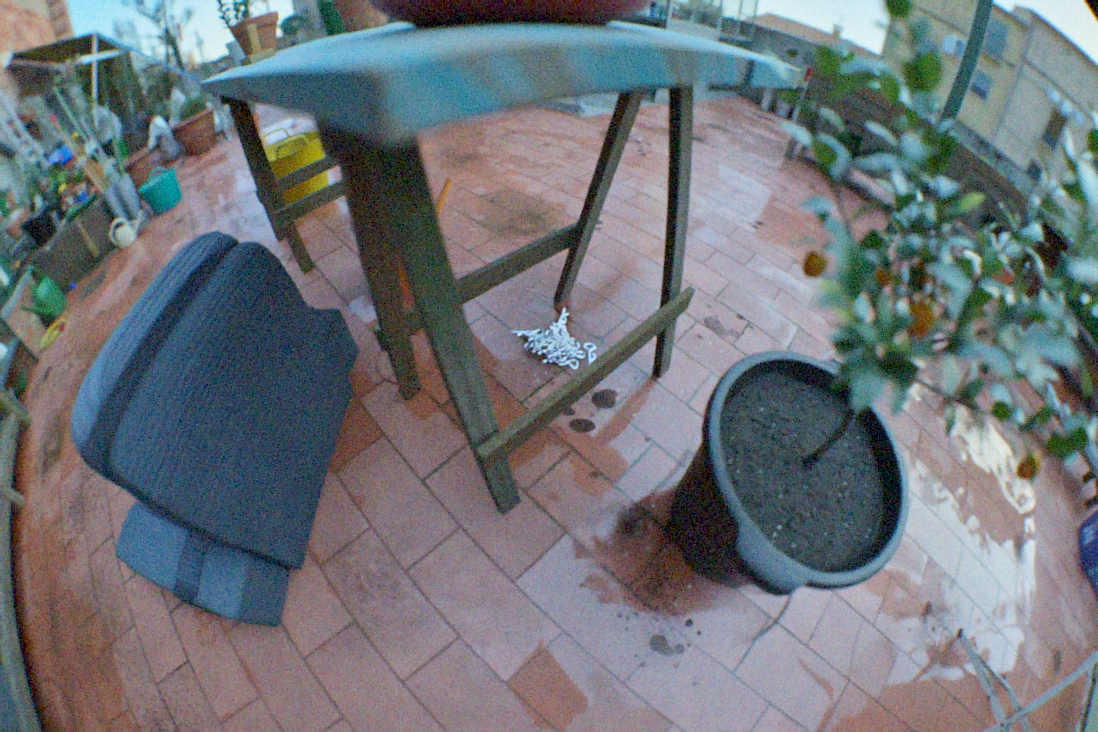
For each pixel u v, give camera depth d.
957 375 0.195
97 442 0.268
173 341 0.389
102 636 0.440
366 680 0.538
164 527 0.524
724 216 1.516
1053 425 0.806
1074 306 0.490
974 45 0.311
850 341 0.228
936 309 0.212
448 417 0.889
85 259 1.388
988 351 0.158
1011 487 0.675
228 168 2.125
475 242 1.314
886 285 0.339
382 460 0.818
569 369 0.978
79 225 1.237
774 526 0.442
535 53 0.143
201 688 0.455
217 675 0.483
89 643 0.412
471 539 0.722
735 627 0.599
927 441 0.826
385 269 0.535
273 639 0.559
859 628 0.550
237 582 0.490
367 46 0.176
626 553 0.706
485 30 0.196
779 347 1.043
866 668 0.489
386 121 0.124
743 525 0.408
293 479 0.643
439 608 0.636
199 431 0.418
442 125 0.141
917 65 0.117
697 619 0.617
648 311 1.114
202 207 1.726
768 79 0.328
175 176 1.735
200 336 0.428
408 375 0.827
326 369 0.775
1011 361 0.858
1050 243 0.924
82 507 0.633
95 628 0.444
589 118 2.324
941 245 0.215
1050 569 0.429
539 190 1.569
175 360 0.386
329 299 1.140
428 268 0.384
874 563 0.356
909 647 0.487
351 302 1.128
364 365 0.978
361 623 0.606
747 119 2.882
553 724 0.507
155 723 0.360
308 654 0.553
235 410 0.495
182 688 0.440
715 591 0.648
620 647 0.594
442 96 0.131
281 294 0.604
